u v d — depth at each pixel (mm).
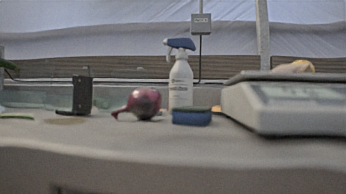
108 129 281
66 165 167
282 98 241
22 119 331
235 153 171
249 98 252
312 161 141
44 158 171
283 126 213
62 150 169
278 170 143
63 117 407
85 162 165
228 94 412
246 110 263
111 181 161
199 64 844
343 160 148
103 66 941
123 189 159
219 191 149
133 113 385
